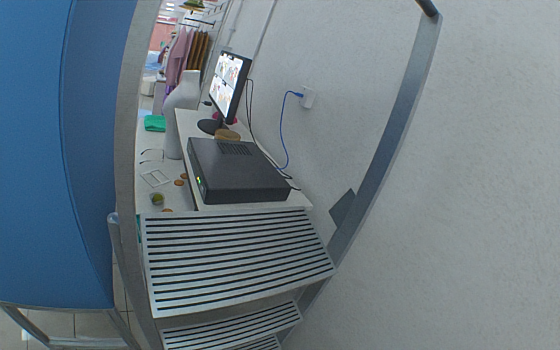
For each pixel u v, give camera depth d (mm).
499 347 197
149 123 1375
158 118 1539
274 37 884
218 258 386
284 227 510
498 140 266
